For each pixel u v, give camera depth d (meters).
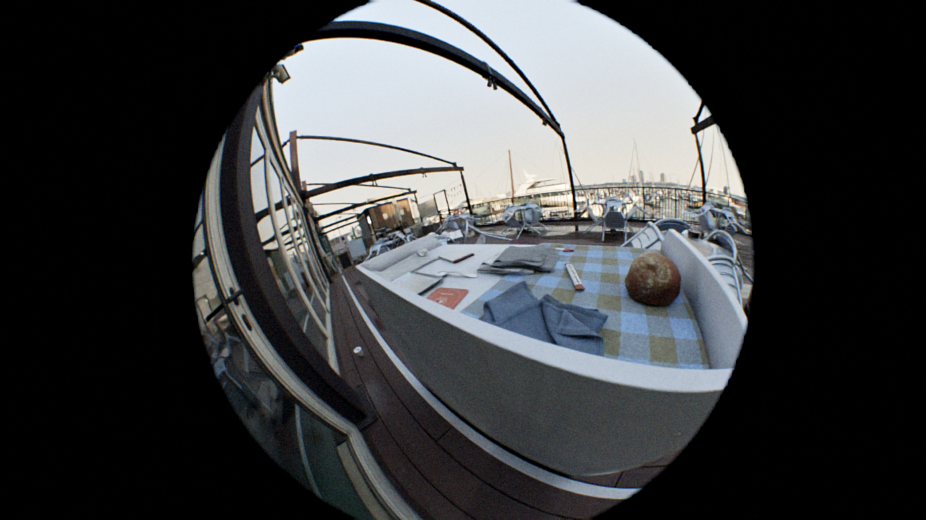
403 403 0.693
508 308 0.244
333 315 1.846
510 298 0.272
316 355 0.545
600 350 0.117
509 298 0.272
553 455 0.180
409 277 0.500
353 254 6.303
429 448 0.450
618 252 0.318
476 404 0.266
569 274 0.301
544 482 0.233
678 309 0.119
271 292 0.372
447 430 0.537
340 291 2.782
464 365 0.187
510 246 0.524
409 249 0.732
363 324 1.531
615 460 0.071
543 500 0.156
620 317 0.164
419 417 0.610
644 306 0.159
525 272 0.348
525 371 0.109
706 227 1.200
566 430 0.110
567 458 0.151
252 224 0.301
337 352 1.129
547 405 0.111
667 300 0.132
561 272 0.317
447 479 0.306
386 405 0.675
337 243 15.517
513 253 0.446
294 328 0.461
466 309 0.282
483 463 0.369
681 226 0.695
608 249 0.344
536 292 0.279
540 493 0.191
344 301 2.246
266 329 0.296
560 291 0.261
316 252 3.300
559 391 0.093
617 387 0.059
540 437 0.162
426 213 9.865
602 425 0.074
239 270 0.215
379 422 0.566
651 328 0.125
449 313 0.171
